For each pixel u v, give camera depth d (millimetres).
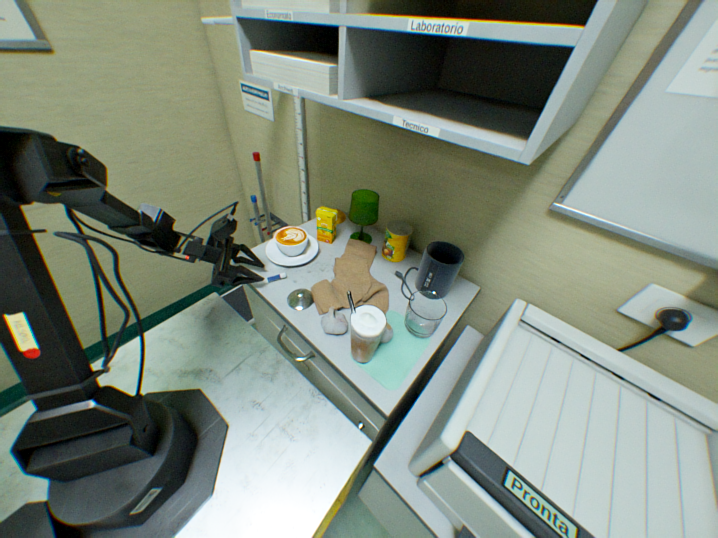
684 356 498
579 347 508
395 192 780
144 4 896
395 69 437
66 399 255
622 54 382
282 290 659
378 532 972
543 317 547
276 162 1144
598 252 513
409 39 426
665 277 464
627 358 487
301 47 568
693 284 444
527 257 609
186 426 379
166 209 1269
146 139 1080
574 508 351
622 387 485
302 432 413
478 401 411
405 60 444
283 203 1274
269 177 1248
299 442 403
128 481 296
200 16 1017
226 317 562
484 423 422
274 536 328
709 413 421
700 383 501
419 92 494
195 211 1379
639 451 409
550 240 560
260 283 671
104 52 883
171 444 326
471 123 338
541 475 377
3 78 765
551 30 214
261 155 1202
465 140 298
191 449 372
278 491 359
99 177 282
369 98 414
